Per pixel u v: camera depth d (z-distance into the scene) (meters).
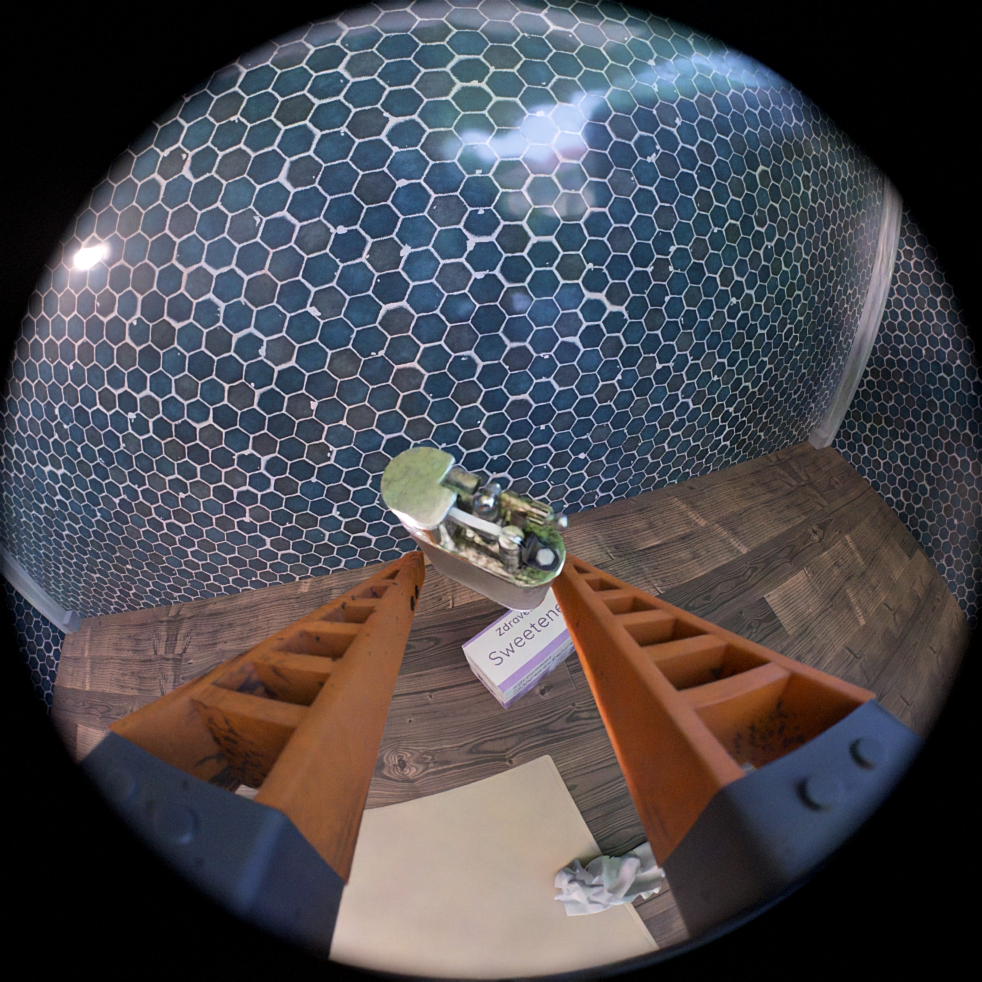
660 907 0.148
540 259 0.278
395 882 0.193
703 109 0.172
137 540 0.328
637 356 0.377
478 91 0.158
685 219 0.268
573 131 0.195
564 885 0.179
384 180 0.198
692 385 0.430
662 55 0.127
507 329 0.319
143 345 0.203
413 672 0.377
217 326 0.228
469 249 0.258
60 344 0.144
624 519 0.525
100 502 0.270
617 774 0.276
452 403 0.358
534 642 0.319
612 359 0.372
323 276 0.238
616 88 0.162
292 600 0.448
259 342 0.254
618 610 0.064
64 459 0.212
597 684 0.053
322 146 0.162
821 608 0.364
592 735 0.312
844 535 0.446
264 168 0.156
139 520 0.312
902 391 0.386
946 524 0.306
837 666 0.296
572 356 0.357
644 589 0.436
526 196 0.234
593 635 0.057
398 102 0.152
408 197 0.214
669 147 0.209
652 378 0.405
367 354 0.297
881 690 0.240
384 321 0.282
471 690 0.360
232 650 0.383
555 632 0.325
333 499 0.395
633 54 0.131
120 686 0.299
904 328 0.331
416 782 0.283
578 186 0.234
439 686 0.364
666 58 0.130
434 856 0.220
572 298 0.312
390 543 0.472
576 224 0.260
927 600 0.297
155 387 0.233
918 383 0.338
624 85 0.159
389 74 0.131
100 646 0.339
